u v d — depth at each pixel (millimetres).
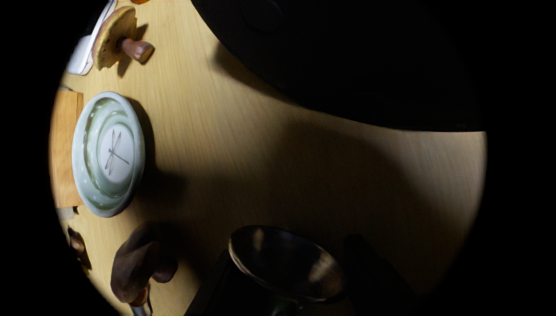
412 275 88
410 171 91
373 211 96
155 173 140
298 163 108
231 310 62
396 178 93
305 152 107
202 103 129
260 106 116
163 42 143
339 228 101
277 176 112
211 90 127
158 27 145
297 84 81
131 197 118
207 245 125
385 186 95
